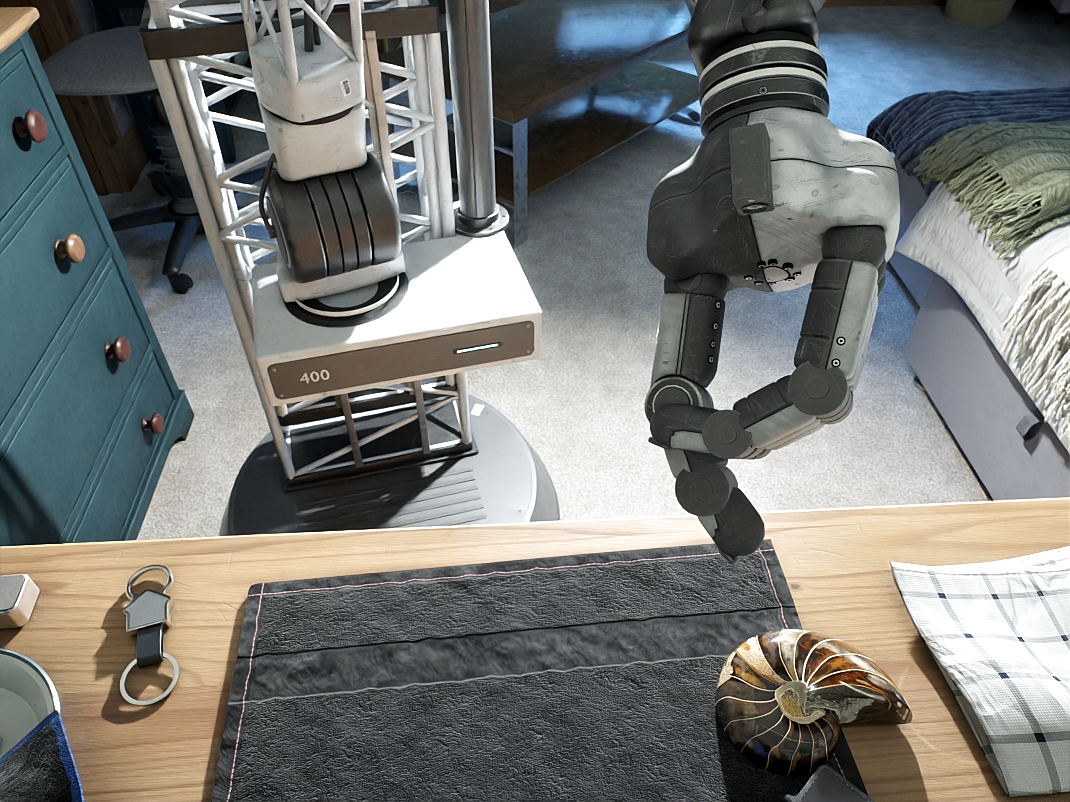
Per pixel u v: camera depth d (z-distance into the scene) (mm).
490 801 383
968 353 1750
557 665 434
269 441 1456
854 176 321
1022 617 455
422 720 412
